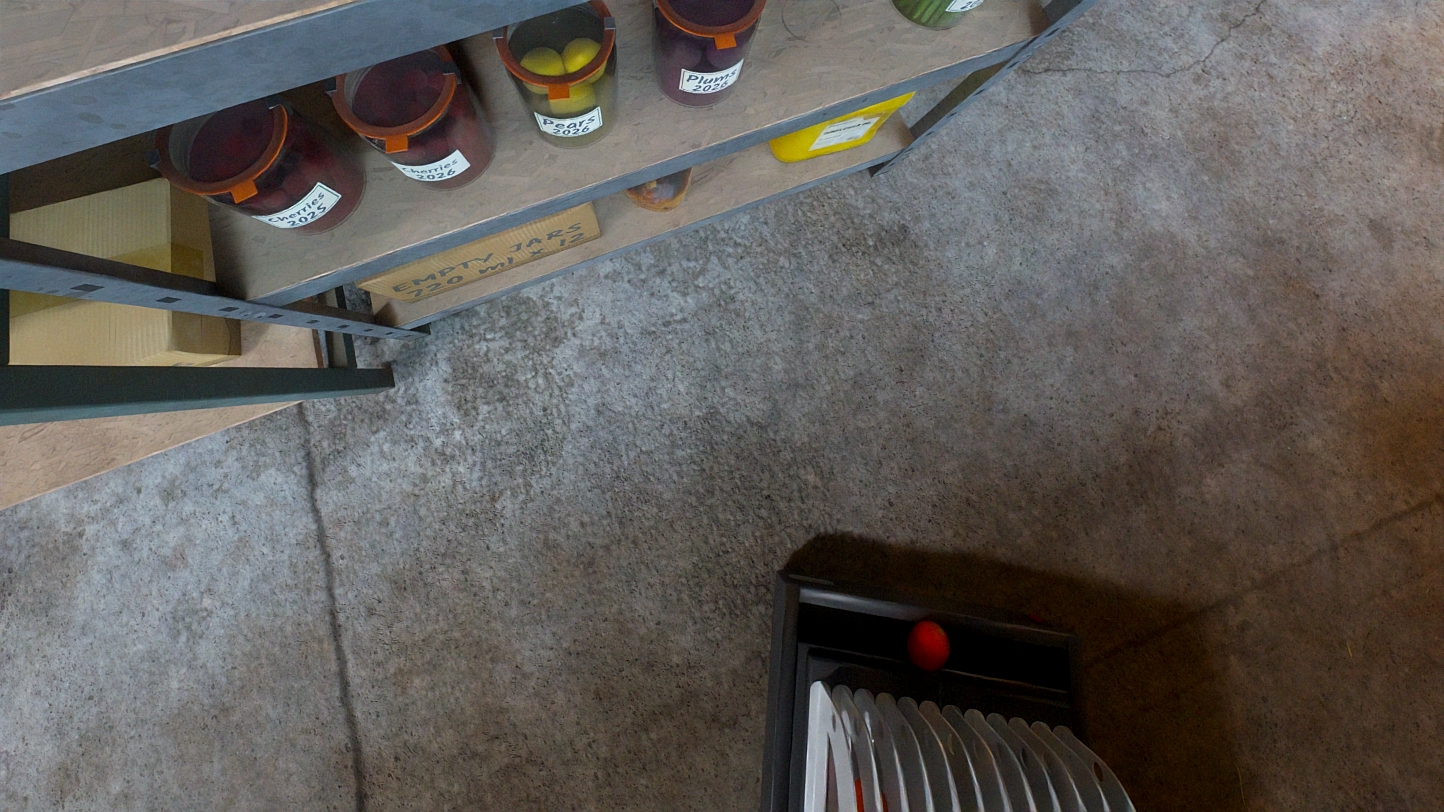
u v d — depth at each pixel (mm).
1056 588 925
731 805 833
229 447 977
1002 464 983
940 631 814
